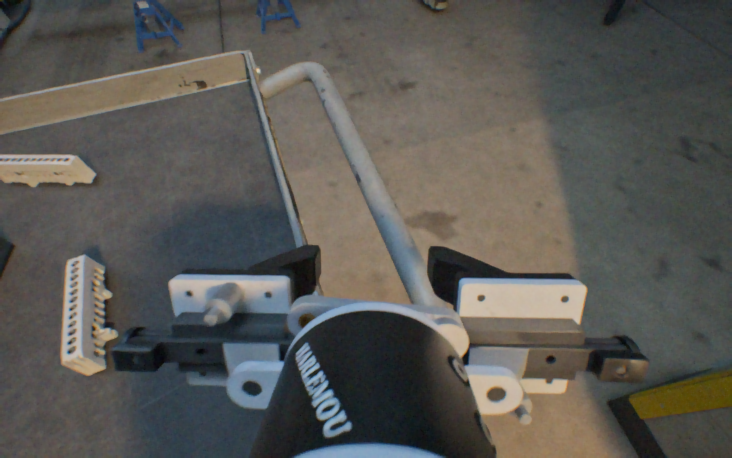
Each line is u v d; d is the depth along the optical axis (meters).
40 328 0.283
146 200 0.355
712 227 1.305
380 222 0.292
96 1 2.450
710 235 1.286
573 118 1.659
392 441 0.057
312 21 2.226
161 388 0.256
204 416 0.245
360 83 1.850
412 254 0.269
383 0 2.362
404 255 0.269
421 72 1.892
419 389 0.069
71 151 0.397
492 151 1.550
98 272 0.297
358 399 0.065
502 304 0.123
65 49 2.106
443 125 1.652
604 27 2.106
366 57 1.985
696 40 2.005
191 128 0.414
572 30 2.096
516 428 0.960
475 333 0.118
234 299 0.117
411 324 0.092
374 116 1.699
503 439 0.946
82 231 0.335
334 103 0.373
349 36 2.115
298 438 0.060
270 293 0.125
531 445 0.937
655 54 1.937
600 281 1.194
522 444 0.939
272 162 0.381
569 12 2.216
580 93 1.762
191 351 0.121
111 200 0.356
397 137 1.613
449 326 0.101
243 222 0.337
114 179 0.372
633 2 2.269
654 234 1.293
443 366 0.081
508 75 1.860
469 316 0.125
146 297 0.296
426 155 1.545
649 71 1.851
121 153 0.393
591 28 2.103
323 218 1.368
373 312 0.094
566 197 1.398
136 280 0.305
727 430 0.680
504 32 2.100
